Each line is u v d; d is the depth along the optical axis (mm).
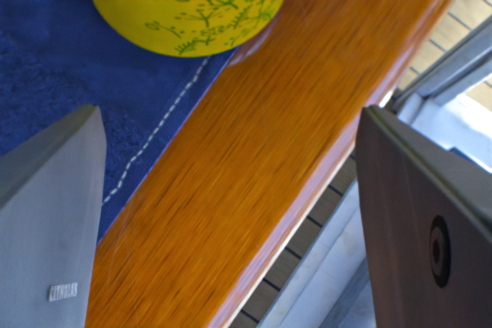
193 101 255
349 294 963
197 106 259
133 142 255
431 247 97
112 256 261
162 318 262
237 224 261
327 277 1016
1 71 253
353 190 1023
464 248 86
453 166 101
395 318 121
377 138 126
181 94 255
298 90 260
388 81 263
